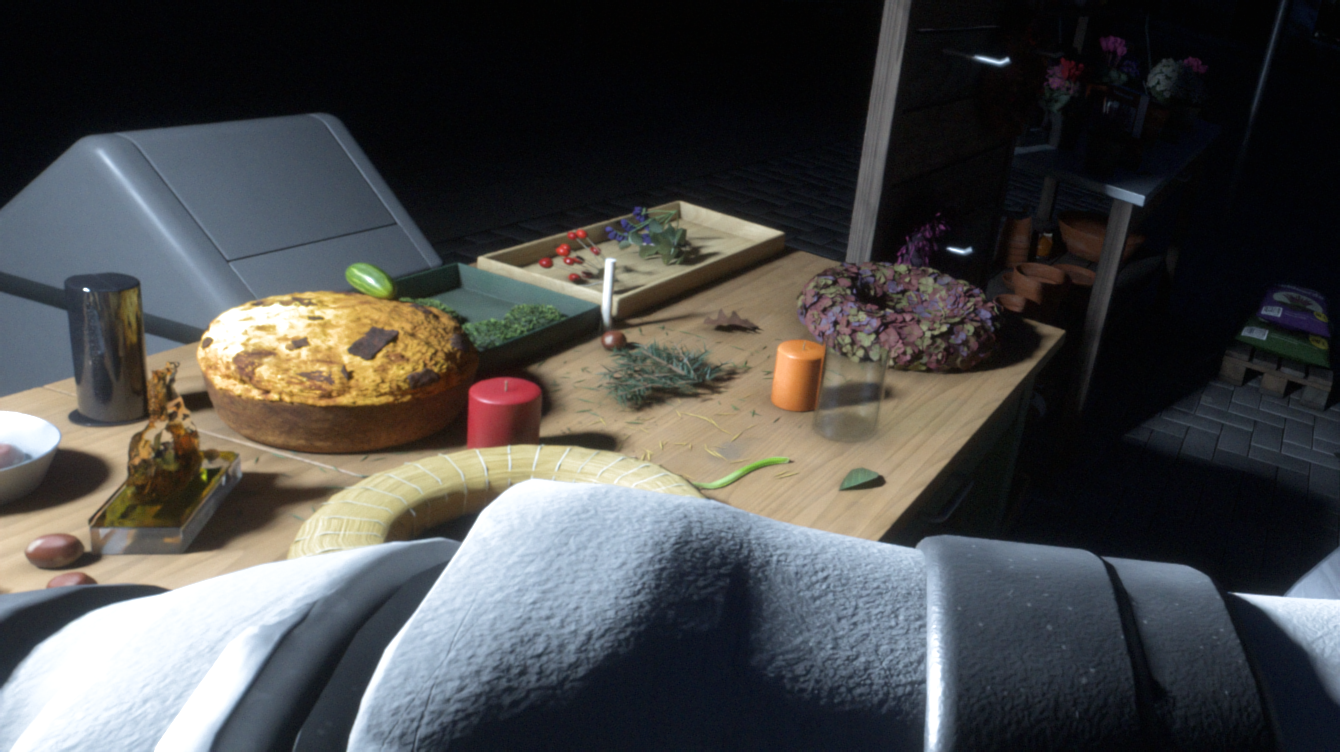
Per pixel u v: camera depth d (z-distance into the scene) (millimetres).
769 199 4448
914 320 1509
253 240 1457
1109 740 68
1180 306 4738
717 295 1558
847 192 4858
